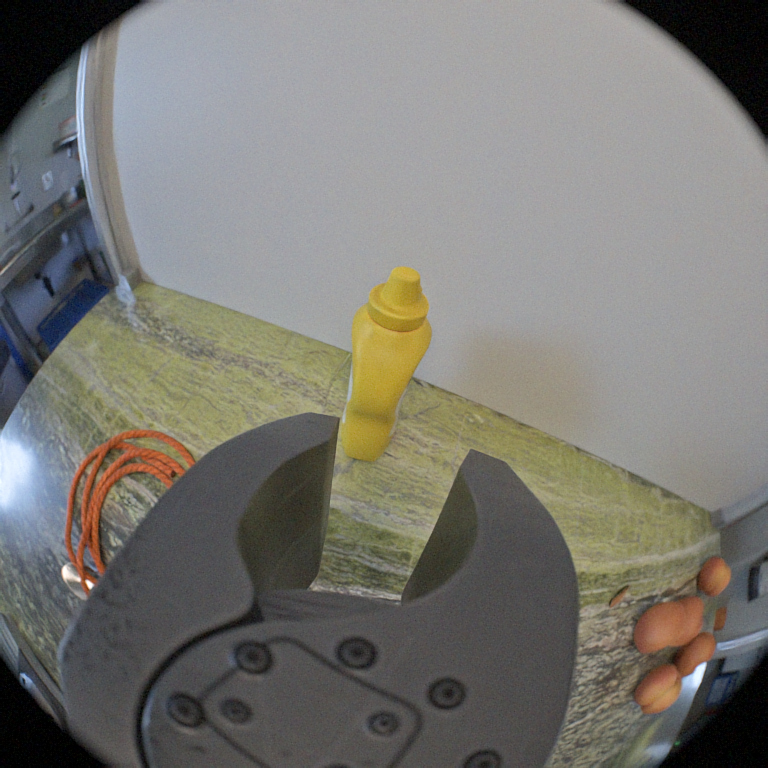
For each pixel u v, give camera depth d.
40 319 0.805
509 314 0.255
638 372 0.227
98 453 0.226
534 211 0.172
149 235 0.317
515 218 0.184
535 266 0.208
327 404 0.330
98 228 0.279
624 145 0.091
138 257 0.368
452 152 0.160
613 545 0.268
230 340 0.362
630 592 0.225
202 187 0.235
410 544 0.255
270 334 0.378
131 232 0.320
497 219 0.191
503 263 0.219
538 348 0.269
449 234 0.218
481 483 0.070
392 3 0.051
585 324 0.224
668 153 0.070
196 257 0.331
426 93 0.124
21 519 0.123
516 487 0.073
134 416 0.271
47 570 0.114
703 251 0.104
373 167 0.189
